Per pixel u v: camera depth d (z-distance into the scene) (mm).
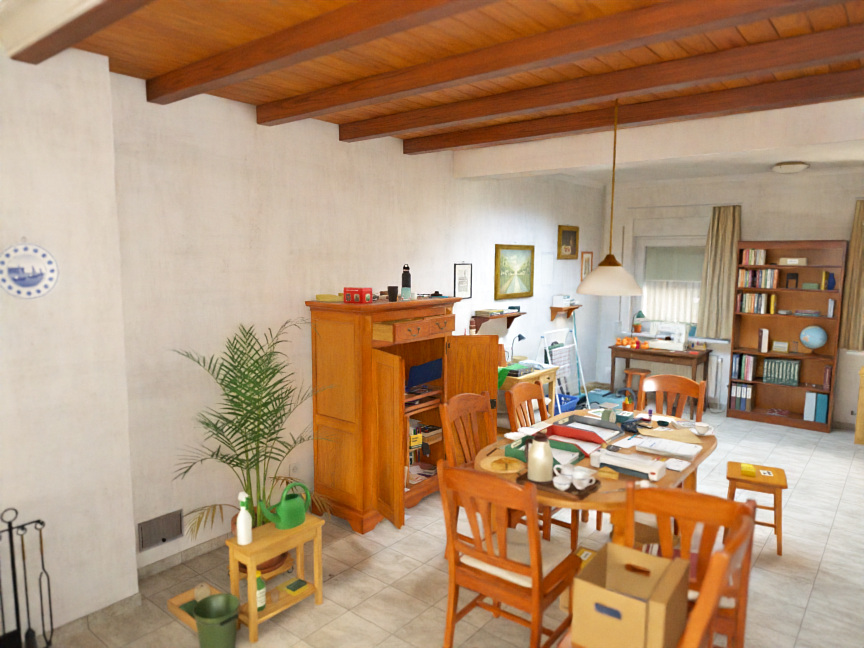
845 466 5219
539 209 6510
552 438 3458
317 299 4058
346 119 4037
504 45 2547
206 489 3620
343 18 2190
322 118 4012
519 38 2500
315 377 4093
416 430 4344
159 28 2422
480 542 2510
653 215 7429
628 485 2293
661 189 7341
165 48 2659
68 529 2805
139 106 3135
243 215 3668
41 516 2711
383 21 2070
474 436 3697
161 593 3208
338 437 4006
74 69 2672
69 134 2677
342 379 3929
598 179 7231
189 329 3452
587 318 7704
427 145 4575
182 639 2827
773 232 6622
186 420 3483
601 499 2616
